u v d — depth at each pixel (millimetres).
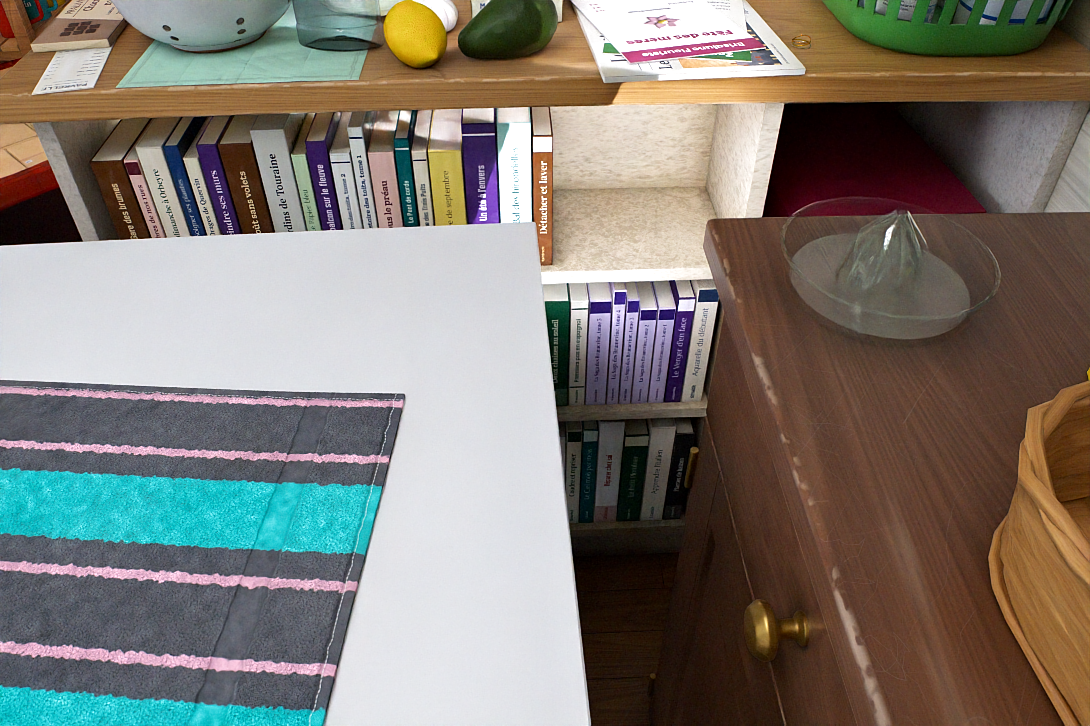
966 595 359
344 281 742
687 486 762
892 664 335
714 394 664
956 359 475
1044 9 820
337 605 494
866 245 562
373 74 800
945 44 821
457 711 449
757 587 556
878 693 327
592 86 801
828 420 439
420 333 688
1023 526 336
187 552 521
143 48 857
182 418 609
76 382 645
